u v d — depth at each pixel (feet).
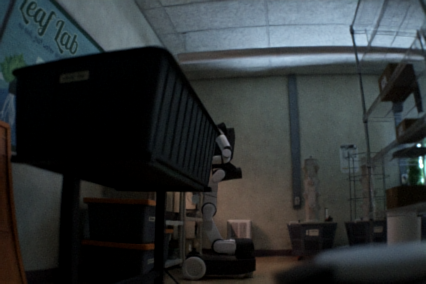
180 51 16.092
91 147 3.714
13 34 5.736
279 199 16.979
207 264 9.300
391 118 16.751
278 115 17.988
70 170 3.740
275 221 16.763
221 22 13.580
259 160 17.631
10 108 5.847
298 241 13.971
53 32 7.175
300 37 14.456
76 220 3.677
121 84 3.720
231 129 10.676
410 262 1.172
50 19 6.995
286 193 16.981
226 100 18.734
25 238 6.166
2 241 4.672
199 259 9.127
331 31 13.743
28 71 4.028
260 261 13.970
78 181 3.773
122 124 3.667
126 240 7.751
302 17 12.910
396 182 15.965
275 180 17.238
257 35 14.503
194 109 5.271
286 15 12.861
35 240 6.497
